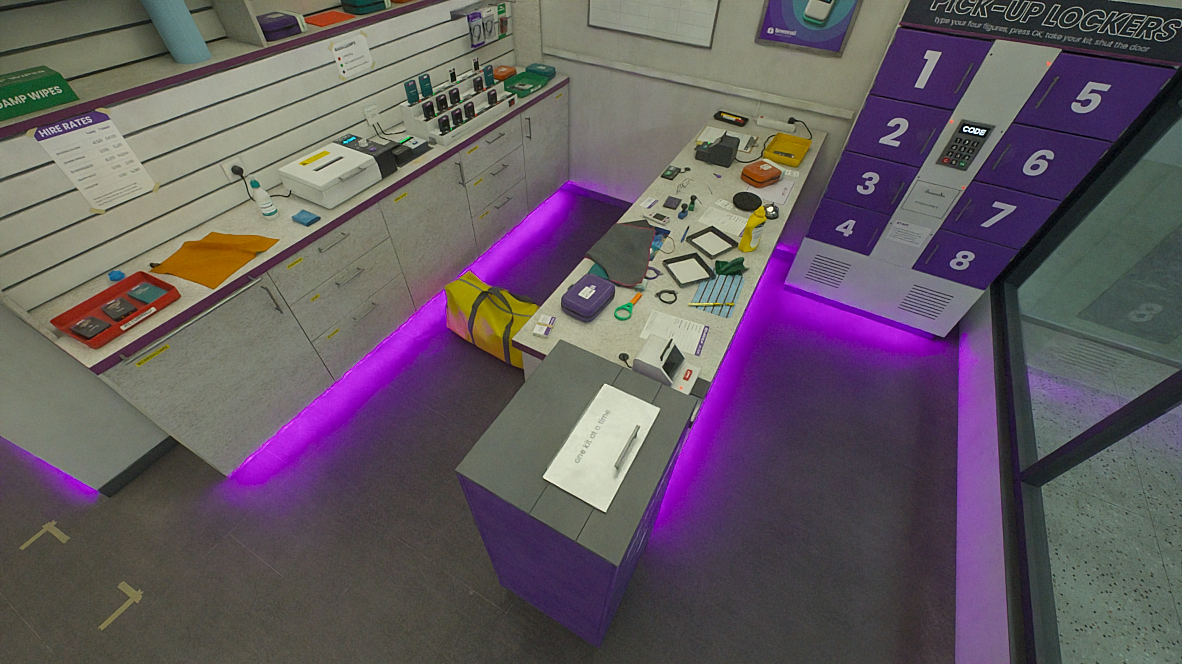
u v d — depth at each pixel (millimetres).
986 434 2180
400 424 2401
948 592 1927
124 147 1702
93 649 1733
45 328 1526
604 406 1245
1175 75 1967
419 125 2539
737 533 2068
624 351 1559
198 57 1653
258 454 2272
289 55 2069
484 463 1134
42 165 1549
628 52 2990
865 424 2464
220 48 1766
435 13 2651
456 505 2124
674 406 1258
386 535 2029
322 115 2309
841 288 2881
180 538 2003
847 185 2487
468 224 2924
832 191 2544
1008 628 1584
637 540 1248
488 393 2543
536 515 1052
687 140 3171
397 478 2205
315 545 1995
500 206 3096
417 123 2537
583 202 3845
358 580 1907
